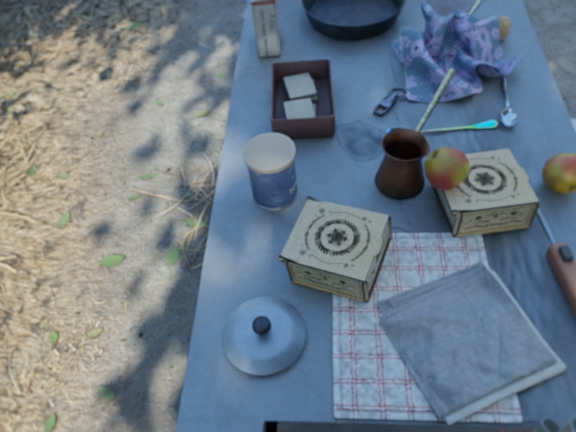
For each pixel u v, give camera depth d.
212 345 0.708
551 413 0.623
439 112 0.946
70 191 1.935
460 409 0.622
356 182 0.862
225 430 0.640
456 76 0.984
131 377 1.487
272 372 0.671
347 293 0.724
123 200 1.890
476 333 0.676
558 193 0.817
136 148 2.046
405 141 0.820
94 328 1.589
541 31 2.294
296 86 0.978
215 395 0.667
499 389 0.632
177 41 2.460
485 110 0.940
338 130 0.939
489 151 0.808
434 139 0.907
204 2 2.650
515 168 0.781
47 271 1.728
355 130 0.935
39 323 1.614
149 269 1.703
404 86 0.996
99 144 2.076
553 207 0.802
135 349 1.538
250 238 0.810
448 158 0.722
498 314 0.690
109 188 1.930
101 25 2.598
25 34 2.604
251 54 1.095
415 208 0.821
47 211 1.885
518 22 1.090
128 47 2.464
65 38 2.523
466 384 0.637
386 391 0.649
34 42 2.522
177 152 2.017
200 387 0.675
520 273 0.738
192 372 0.688
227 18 2.544
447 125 0.925
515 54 1.028
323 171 0.882
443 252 0.763
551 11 2.377
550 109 0.929
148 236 1.784
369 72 1.030
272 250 0.794
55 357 1.542
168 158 1.999
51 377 1.505
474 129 0.914
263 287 0.756
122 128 2.123
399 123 0.937
